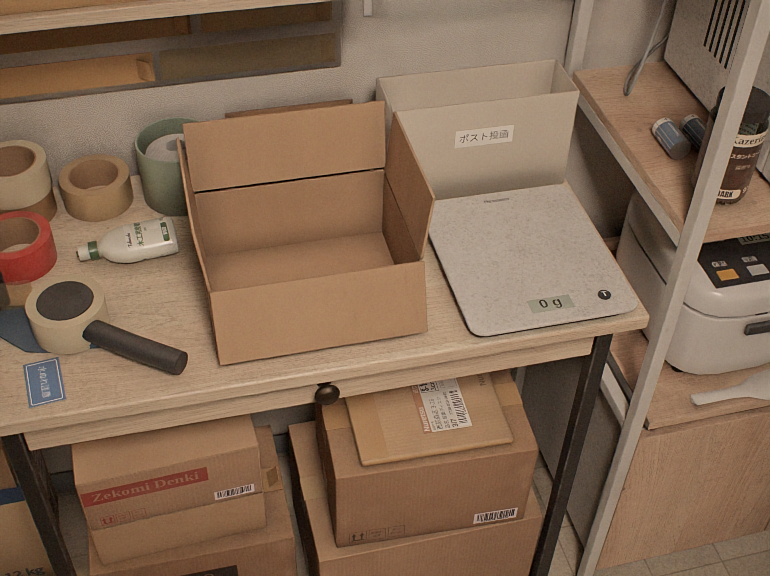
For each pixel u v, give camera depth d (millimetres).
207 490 1514
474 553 1760
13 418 1196
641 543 1861
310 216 1408
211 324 1313
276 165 1338
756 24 1084
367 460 1545
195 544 1601
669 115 1500
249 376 1257
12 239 1415
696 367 1624
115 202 1460
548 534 1760
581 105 1572
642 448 1630
